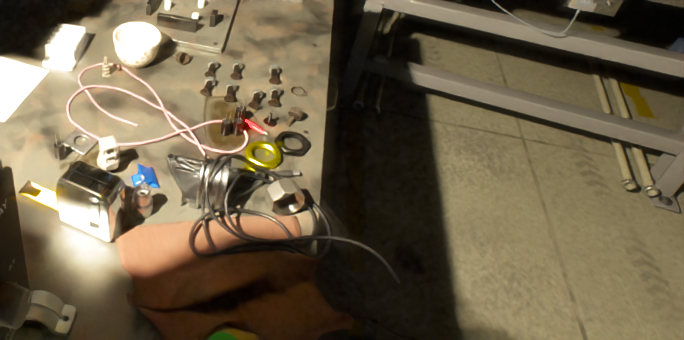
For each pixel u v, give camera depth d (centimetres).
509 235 182.2
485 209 190.2
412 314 161.4
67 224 81.7
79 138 95.2
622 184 189.7
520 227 184.6
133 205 81.7
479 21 191.5
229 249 73.1
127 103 102.1
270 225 81.4
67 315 70.2
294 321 66.3
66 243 79.3
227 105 101.7
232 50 114.7
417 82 211.1
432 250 177.8
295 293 72.8
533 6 289.8
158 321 67.3
